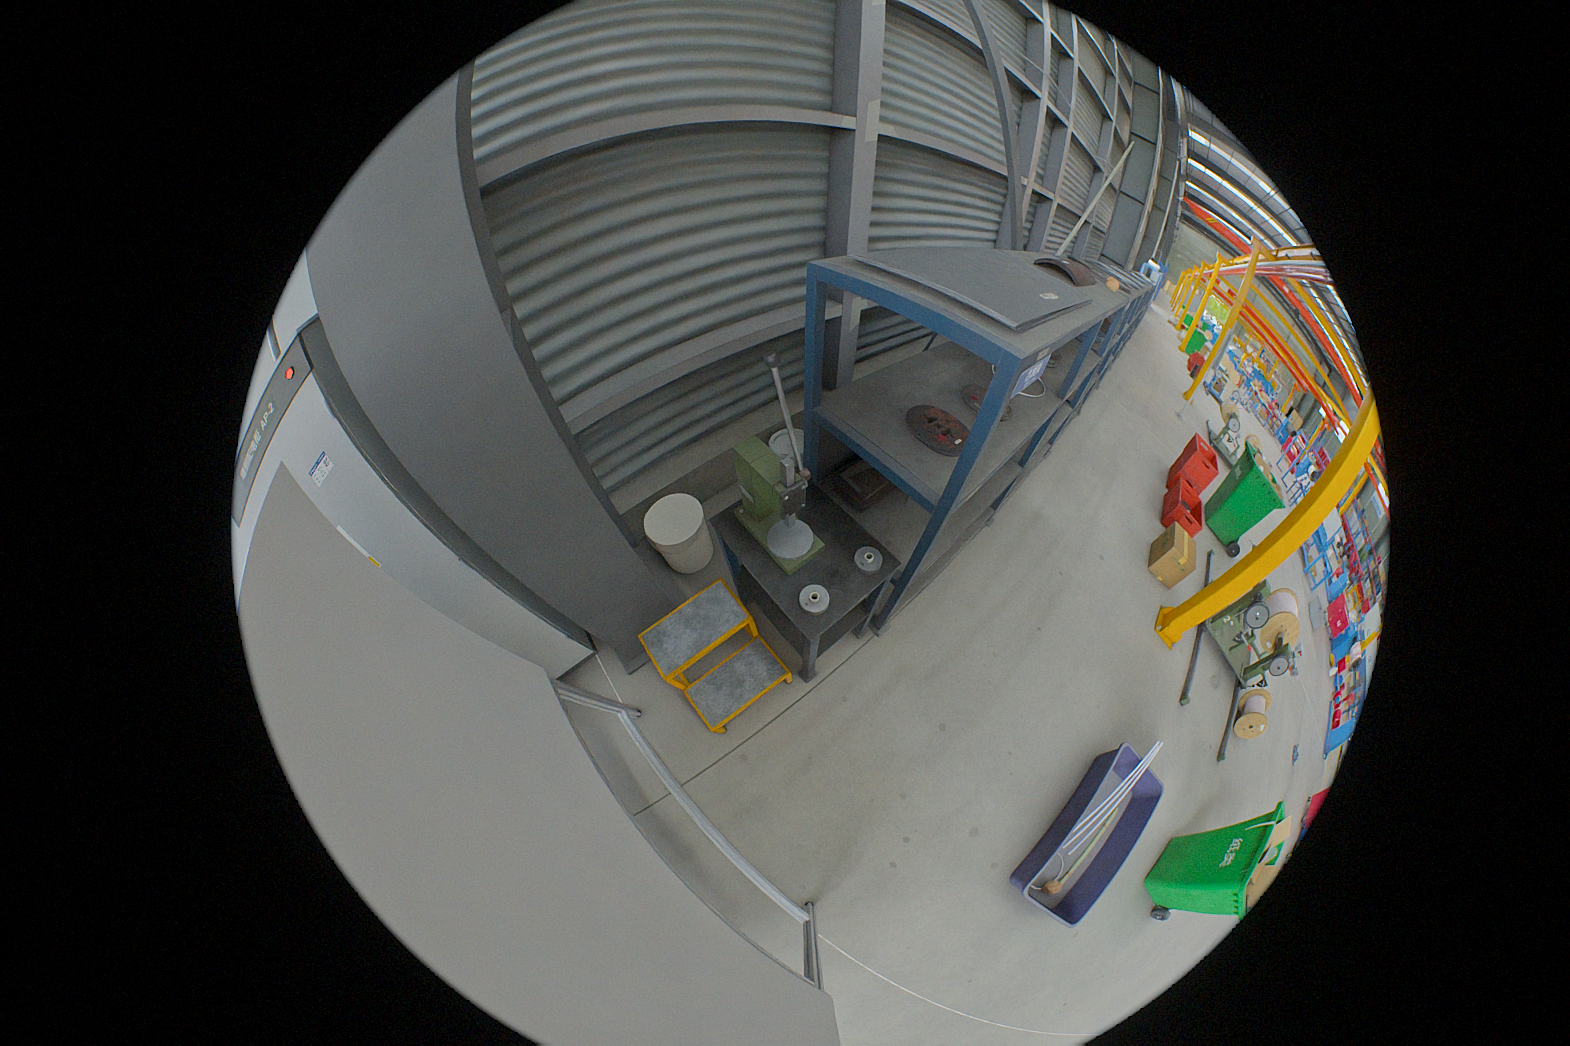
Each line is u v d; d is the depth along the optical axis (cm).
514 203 56.0
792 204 128.2
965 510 155.8
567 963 12.6
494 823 27.0
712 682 141.3
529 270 81.0
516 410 58.3
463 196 19.0
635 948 25.4
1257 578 89.8
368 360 22.5
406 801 13.4
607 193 78.1
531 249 74.9
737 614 135.8
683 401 179.9
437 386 39.9
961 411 120.0
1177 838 77.6
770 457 98.6
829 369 222.8
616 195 80.2
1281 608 98.1
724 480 219.0
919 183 152.1
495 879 17.6
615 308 119.1
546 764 53.9
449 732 32.0
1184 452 234.4
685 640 129.2
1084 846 102.7
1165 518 217.1
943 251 88.2
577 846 40.6
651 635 129.3
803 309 172.9
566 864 33.6
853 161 107.6
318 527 15.5
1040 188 184.1
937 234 196.7
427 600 69.8
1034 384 136.7
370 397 26.8
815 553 116.5
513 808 34.1
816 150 107.2
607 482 177.2
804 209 133.6
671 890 50.9
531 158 40.2
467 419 49.7
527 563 84.5
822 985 42.0
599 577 111.3
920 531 149.1
